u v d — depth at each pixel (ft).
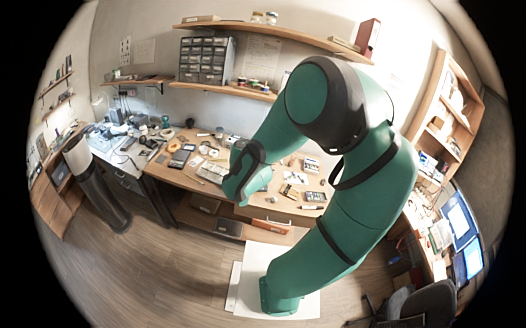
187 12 1.906
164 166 2.450
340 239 0.590
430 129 2.602
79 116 2.575
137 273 2.233
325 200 2.627
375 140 0.467
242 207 2.430
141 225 3.379
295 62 2.606
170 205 4.305
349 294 3.057
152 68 2.712
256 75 2.848
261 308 1.264
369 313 2.376
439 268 1.381
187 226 3.970
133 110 3.489
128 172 2.129
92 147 2.128
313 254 0.702
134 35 1.992
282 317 1.193
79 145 1.307
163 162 2.515
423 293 0.905
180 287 2.517
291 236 4.023
